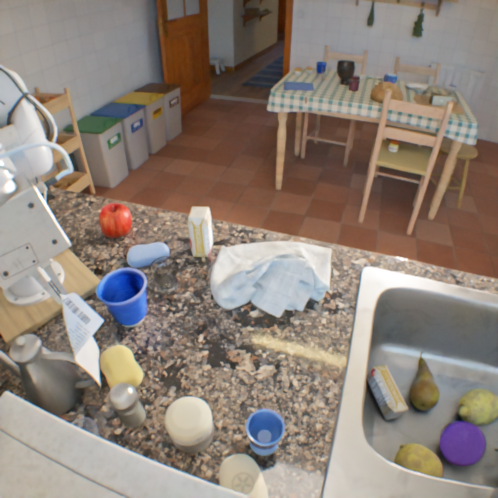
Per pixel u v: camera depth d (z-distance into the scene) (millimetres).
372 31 3418
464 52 3242
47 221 356
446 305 708
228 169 2958
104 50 2766
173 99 3230
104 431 481
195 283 716
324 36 3598
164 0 2991
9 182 322
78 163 2633
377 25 3366
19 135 507
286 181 2821
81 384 507
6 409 331
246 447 474
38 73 2211
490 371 750
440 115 1805
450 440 608
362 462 453
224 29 5171
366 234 2319
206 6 3841
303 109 2204
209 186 2744
